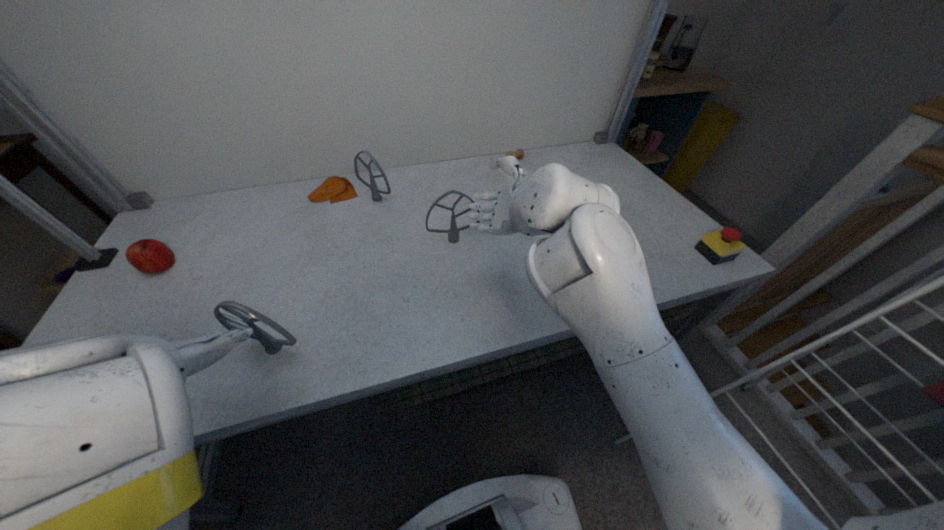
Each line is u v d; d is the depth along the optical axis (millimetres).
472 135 1045
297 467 1107
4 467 131
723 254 737
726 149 2077
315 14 706
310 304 661
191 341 330
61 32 609
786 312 1617
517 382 1336
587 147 1175
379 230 826
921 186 1062
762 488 233
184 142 809
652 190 988
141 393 171
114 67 668
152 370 176
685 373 262
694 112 1584
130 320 623
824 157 1615
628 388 270
